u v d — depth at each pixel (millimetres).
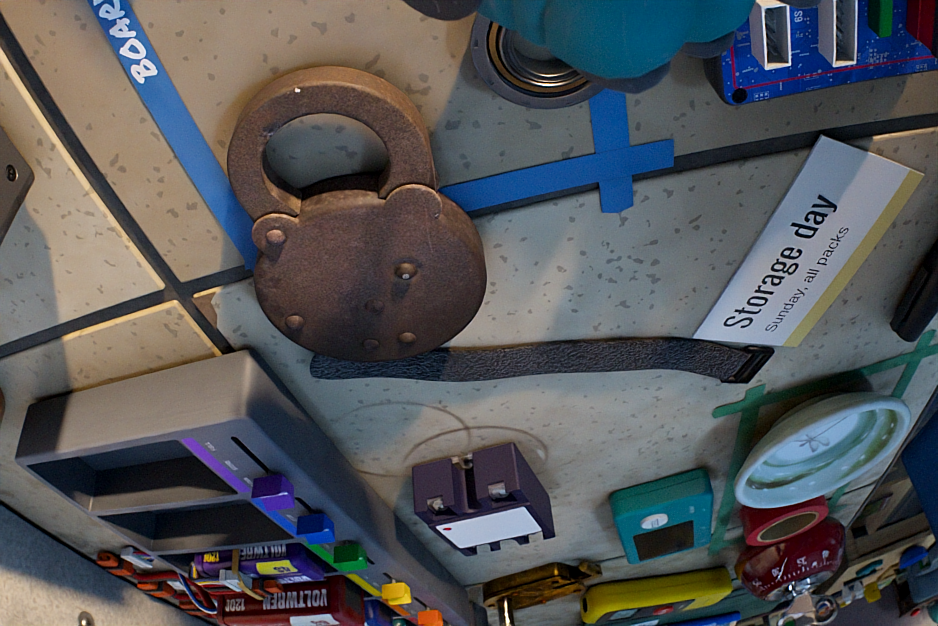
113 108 136
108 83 130
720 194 176
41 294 179
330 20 128
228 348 211
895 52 124
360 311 182
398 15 130
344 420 247
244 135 137
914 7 111
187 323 197
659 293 207
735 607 544
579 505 328
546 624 529
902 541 2426
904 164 169
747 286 206
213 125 145
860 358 251
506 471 259
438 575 356
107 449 200
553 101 141
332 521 245
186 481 238
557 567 392
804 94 150
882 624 4026
